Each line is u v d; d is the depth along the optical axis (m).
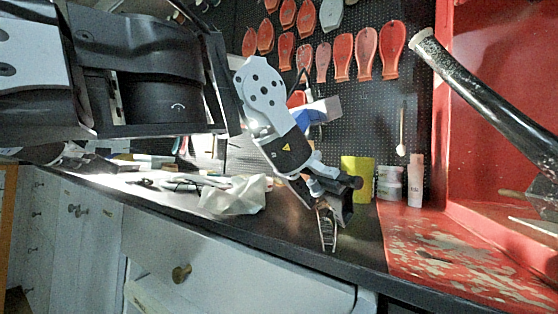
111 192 0.468
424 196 0.505
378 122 0.578
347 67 0.604
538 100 0.315
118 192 0.448
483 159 0.345
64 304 0.612
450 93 0.374
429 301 0.150
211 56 0.131
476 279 0.155
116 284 0.434
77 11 0.089
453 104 0.370
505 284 0.151
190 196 0.418
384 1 0.582
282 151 0.184
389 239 0.227
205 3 1.003
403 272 0.161
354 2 0.616
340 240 0.233
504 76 0.337
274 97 0.163
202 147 0.981
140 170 0.869
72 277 0.588
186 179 0.480
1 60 0.069
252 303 0.240
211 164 0.938
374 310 0.165
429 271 0.163
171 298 0.397
